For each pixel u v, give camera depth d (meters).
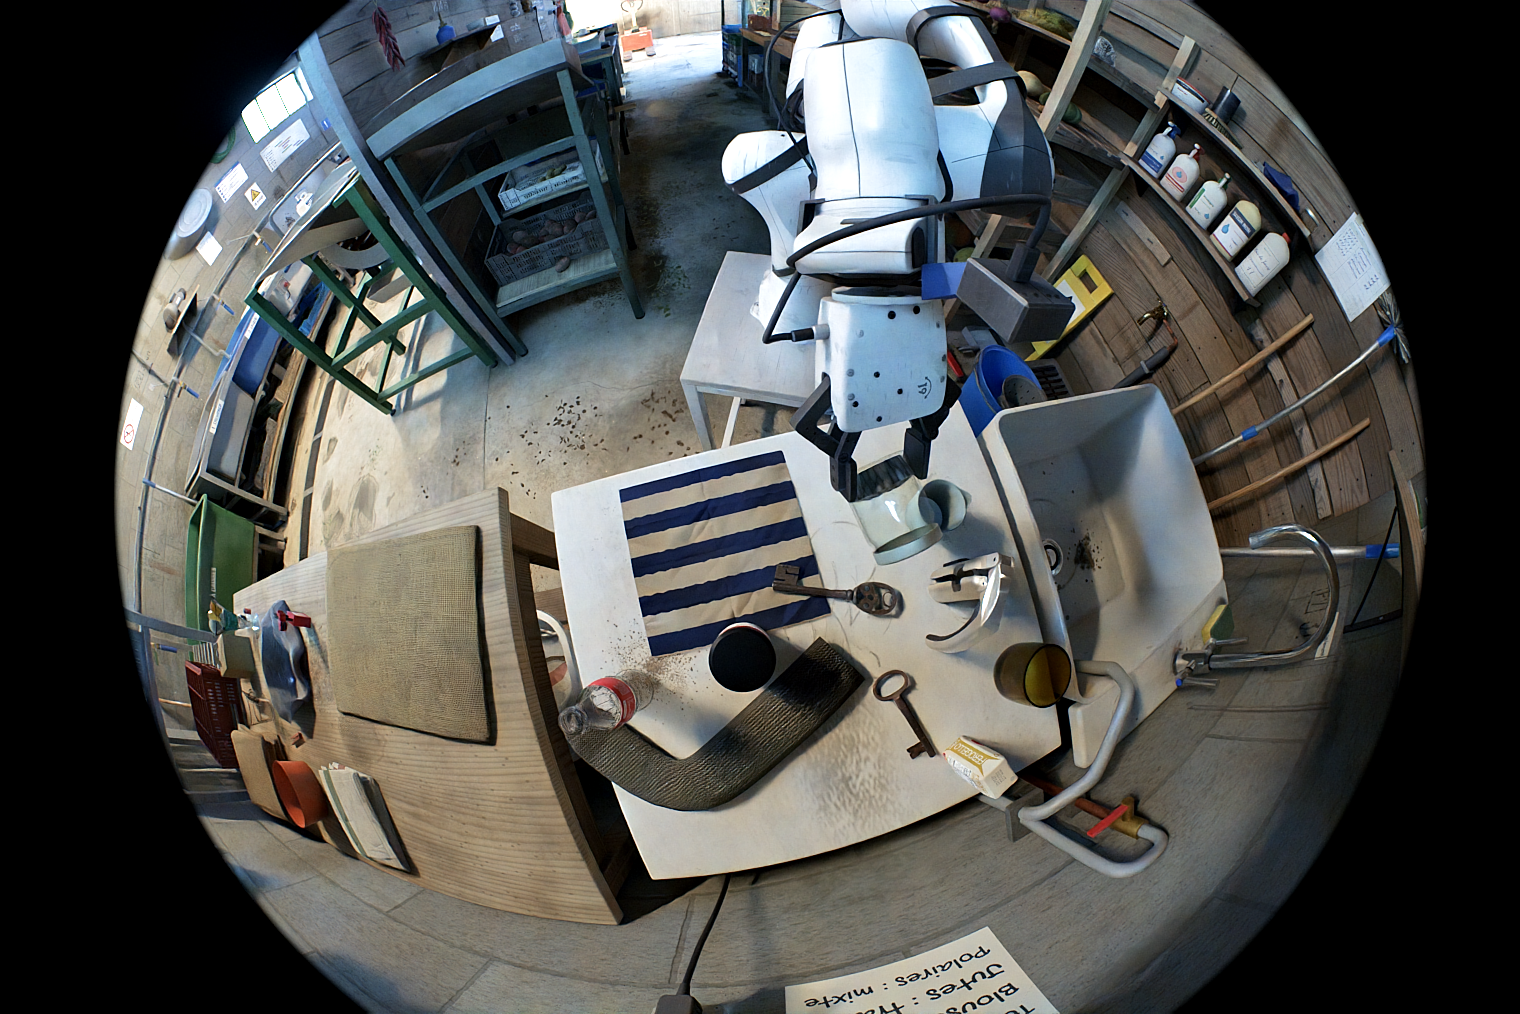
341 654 0.357
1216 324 0.644
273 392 1.267
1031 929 0.160
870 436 0.522
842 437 0.302
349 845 0.235
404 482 1.356
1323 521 0.328
